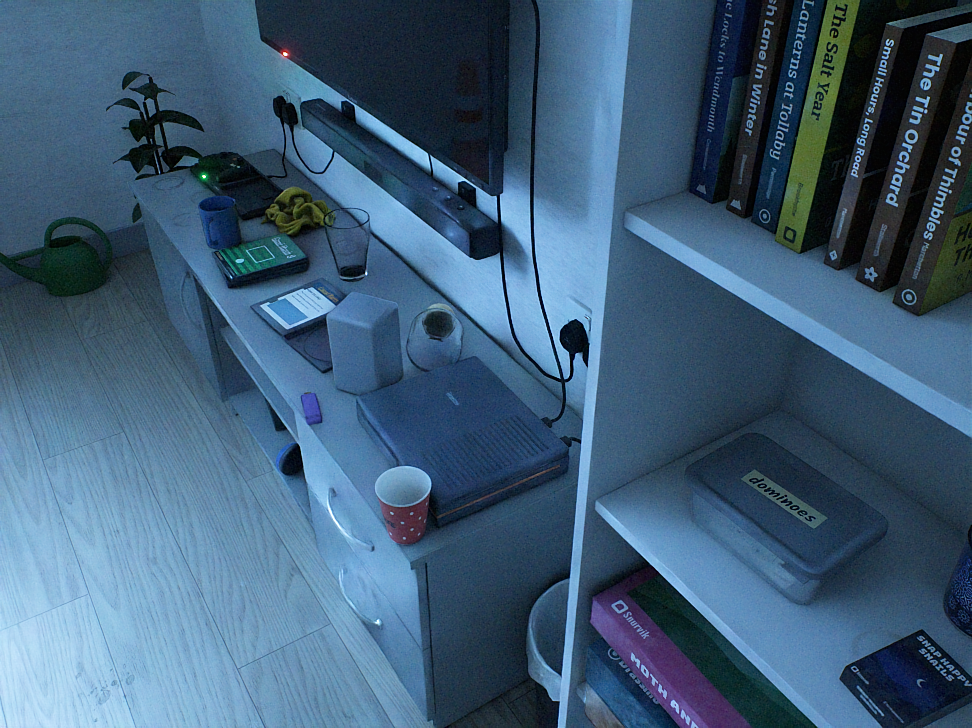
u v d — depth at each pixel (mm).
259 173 2254
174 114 2522
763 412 1043
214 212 1918
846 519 828
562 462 1364
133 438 2175
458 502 1284
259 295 1821
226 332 2073
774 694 911
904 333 587
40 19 2455
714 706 900
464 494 1280
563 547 1458
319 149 2199
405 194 1676
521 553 1398
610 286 776
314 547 1889
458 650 1442
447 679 1469
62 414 2251
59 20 2481
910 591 837
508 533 1351
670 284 821
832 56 593
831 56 594
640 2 635
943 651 760
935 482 905
